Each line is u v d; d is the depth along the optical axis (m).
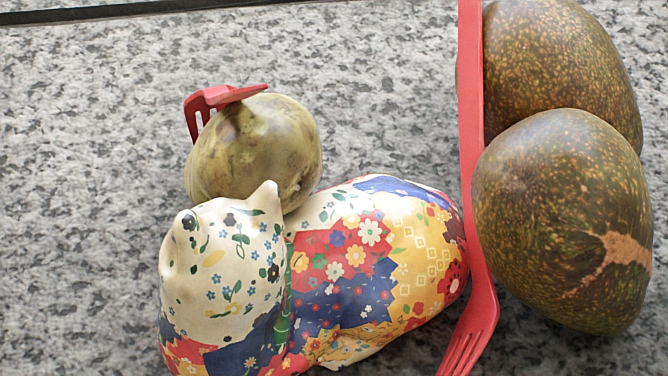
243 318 0.500
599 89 0.575
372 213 0.543
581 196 0.503
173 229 0.488
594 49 0.577
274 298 0.507
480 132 0.570
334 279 0.535
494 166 0.522
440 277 0.547
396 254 0.541
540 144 0.512
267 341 0.518
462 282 0.560
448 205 0.566
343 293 0.538
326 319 0.542
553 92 0.569
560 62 0.569
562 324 0.554
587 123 0.518
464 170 0.575
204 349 0.509
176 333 0.511
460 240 0.561
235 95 0.451
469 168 0.572
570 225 0.505
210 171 0.530
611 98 0.579
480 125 0.571
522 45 0.571
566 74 0.569
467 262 0.563
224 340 0.504
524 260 0.517
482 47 0.581
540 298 0.528
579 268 0.514
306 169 0.532
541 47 0.569
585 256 0.511
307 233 0.537
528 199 0.510
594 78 0.574
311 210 0.543
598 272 0.517
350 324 0.543
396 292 0.540
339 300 0.539
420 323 0.553
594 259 0.514
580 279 0.517
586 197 0.503
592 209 0.504
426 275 0.544
